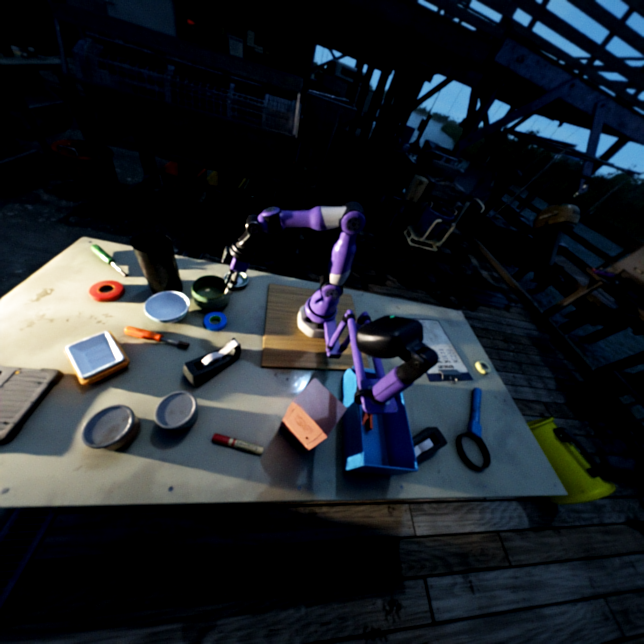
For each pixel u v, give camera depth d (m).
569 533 1.441
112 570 0.887
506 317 2.990
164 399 0.514
